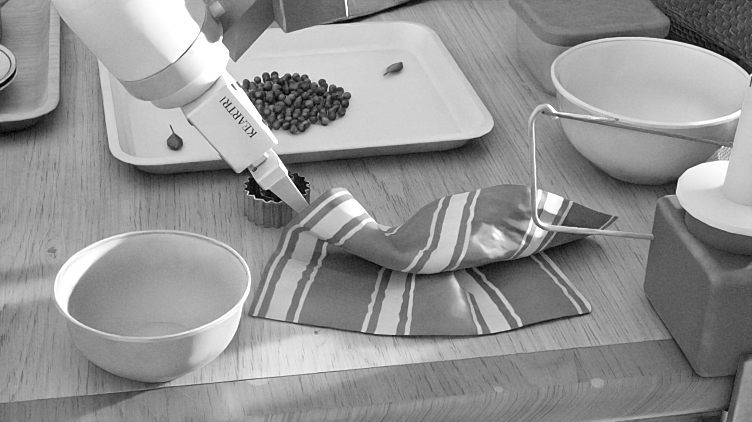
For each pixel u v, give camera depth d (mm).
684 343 869
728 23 1590
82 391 830
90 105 1162
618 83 1143
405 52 1271
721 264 827
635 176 1049
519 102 1192
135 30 853
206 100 899
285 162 1077
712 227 838
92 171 1064
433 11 1364
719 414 932
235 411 819
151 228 994
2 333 878
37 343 870
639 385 857
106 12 841
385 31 1278
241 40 918
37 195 1030
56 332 881
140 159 1038
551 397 846
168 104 908
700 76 1122
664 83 1140
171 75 881
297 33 1260
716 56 1110
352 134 1126
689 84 1130
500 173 1081
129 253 885
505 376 857
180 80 885
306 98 1163
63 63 1232
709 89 1117
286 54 1257
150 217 1007
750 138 822
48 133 1116
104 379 841
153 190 1042
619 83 1143
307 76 1206
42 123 1131
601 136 1031
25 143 1100
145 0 847
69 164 1072
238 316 835
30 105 1152
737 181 838
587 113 1028
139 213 1012
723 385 867
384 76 1225
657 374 863
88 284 869
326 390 839
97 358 811
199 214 1013
